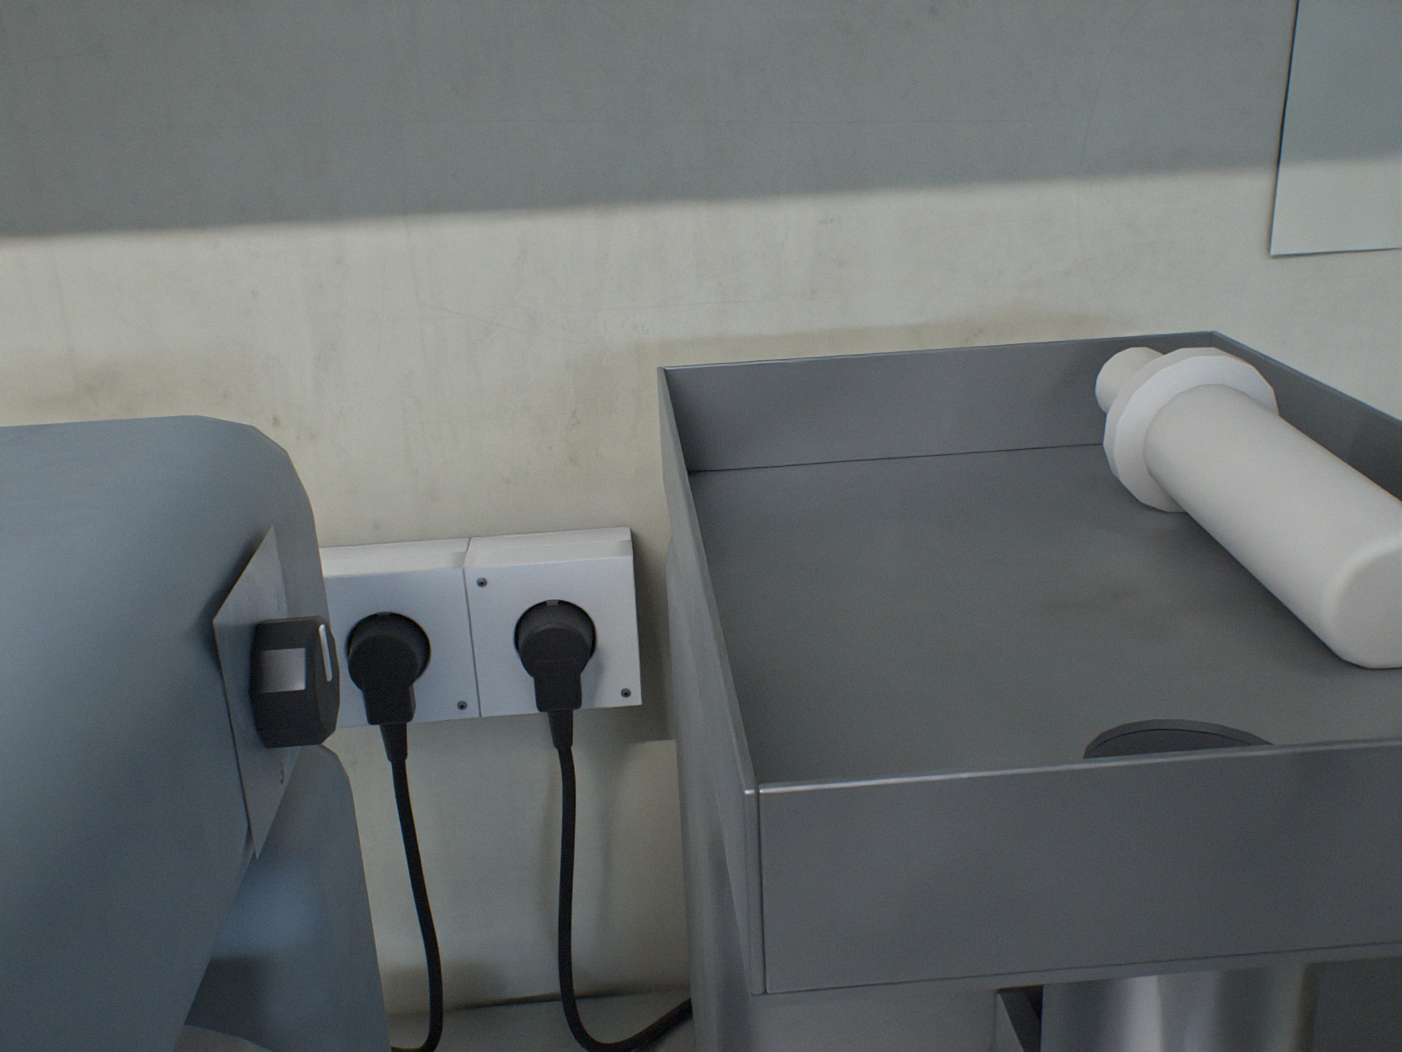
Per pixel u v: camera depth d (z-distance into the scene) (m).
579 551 0.655
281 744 0.407
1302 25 0.624
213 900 0.351
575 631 0.638
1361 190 0.652
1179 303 0.666
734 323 0.654
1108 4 0.616
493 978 0.775
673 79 0.613
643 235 0.636
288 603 0.449
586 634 0.648
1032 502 0.533
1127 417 0.496
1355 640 0.383
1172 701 0.379
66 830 0.275
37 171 0.608
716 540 0.511
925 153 0.633
